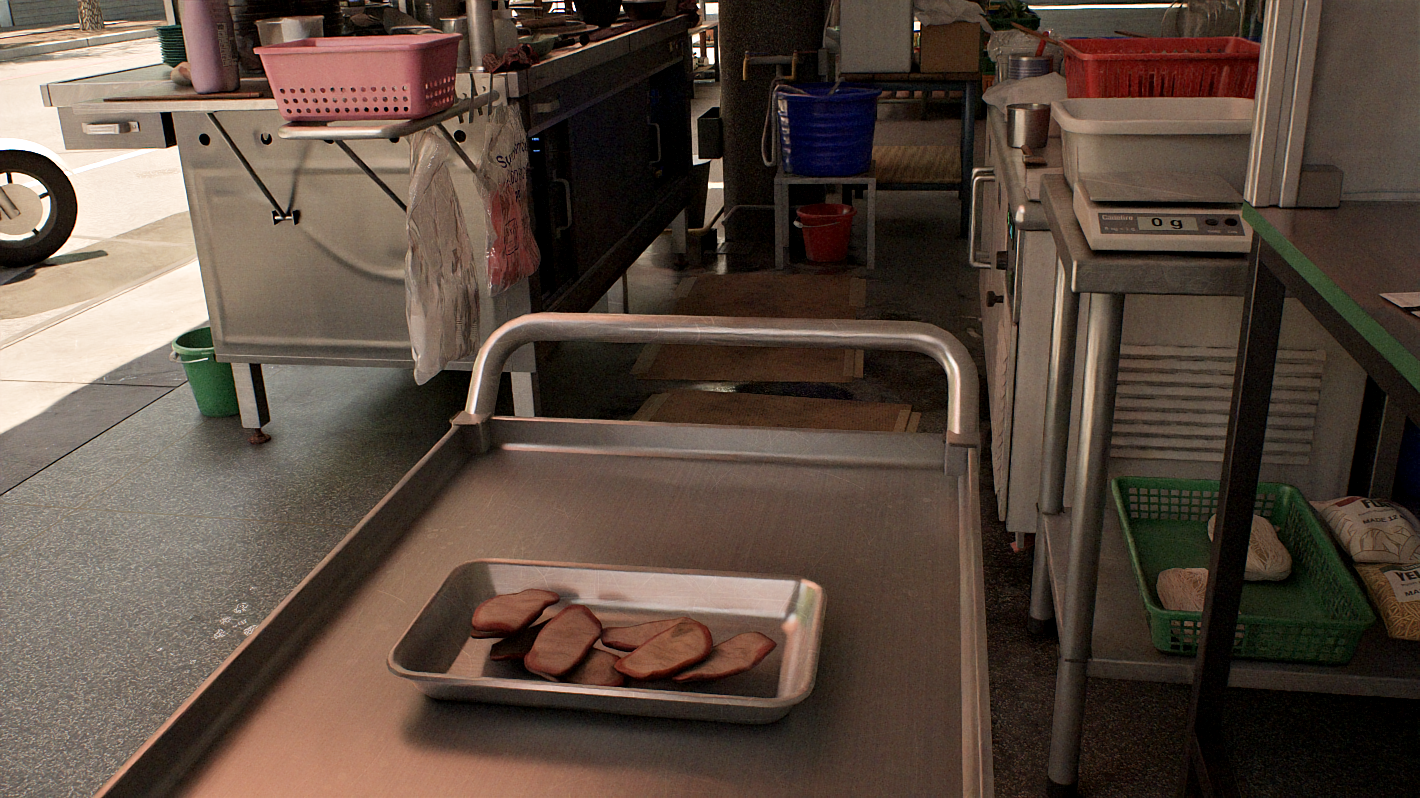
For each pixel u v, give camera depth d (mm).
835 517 813
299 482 2612
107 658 1977
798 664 638
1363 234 1043
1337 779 1589
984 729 554
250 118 2509
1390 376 816
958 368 893
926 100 7129
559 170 2808
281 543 2345
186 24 2144
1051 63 2738
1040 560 1904
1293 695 1767
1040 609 1932
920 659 651
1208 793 1277
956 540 776
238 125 2519
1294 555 1699
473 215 2491
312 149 2507
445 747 594
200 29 2145
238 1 2495
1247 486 1251
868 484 859
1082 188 1447
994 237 2581
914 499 834
